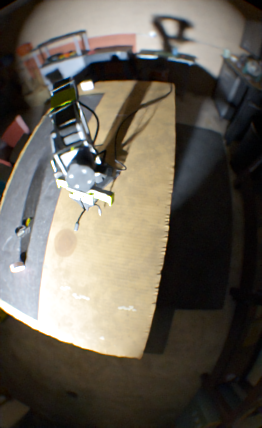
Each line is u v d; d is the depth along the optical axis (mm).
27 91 2100
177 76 1909
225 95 1472
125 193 644
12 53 983
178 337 1218
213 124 1879
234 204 1539
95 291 550
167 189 637
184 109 1986
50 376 1073
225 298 1277
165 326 1260
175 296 1338
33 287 560
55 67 1486
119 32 1092
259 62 618
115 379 1087
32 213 650
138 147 704
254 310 946
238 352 843
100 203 640
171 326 1262
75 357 1193
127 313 520
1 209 675
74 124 258
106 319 517
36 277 571
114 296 541
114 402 934
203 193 1586
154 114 768
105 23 875
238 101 1368
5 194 701
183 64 1603
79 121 260
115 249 588
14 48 873
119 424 689
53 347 1229
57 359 1176
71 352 1213
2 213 668
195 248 1445
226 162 1677
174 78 1973
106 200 394
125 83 901
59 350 1218
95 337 496
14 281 569
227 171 1642
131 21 839
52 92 292
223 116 1762
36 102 2272
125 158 690
